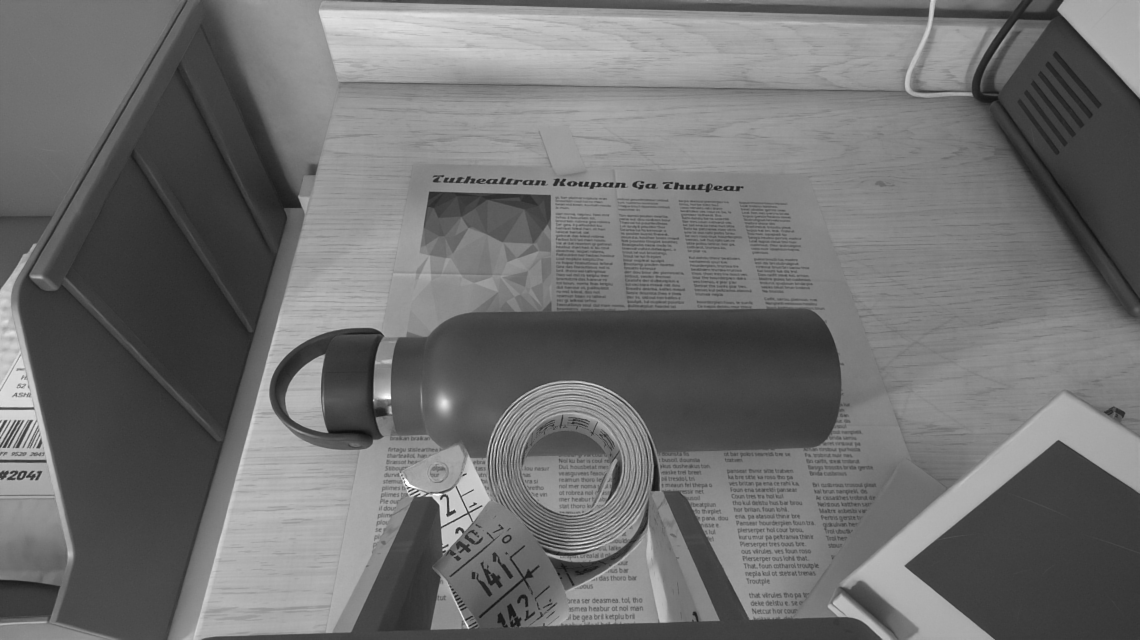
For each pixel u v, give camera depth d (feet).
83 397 1.054
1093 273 1.390
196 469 1.417
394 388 0.906
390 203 1.389
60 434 1.000
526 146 1.531
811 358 0.924
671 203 1.439
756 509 1.024
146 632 1.219
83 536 1.049
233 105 1.632
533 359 0.893
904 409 1.155
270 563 0.933
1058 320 1.304
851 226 1.433
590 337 0.918
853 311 1.282
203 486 1.447
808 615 0.913
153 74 1.240
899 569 0.828
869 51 1.652
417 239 1.327
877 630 0.827
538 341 0.908
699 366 0.908
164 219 1.305
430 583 0.435
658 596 0.452
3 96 1.587
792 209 1.451
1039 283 1.363
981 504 0.739
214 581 0.914
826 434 0.955
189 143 1.409
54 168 1.780
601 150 1.539
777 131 1.625
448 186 1.428
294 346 1.157
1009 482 0.714
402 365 0.916
